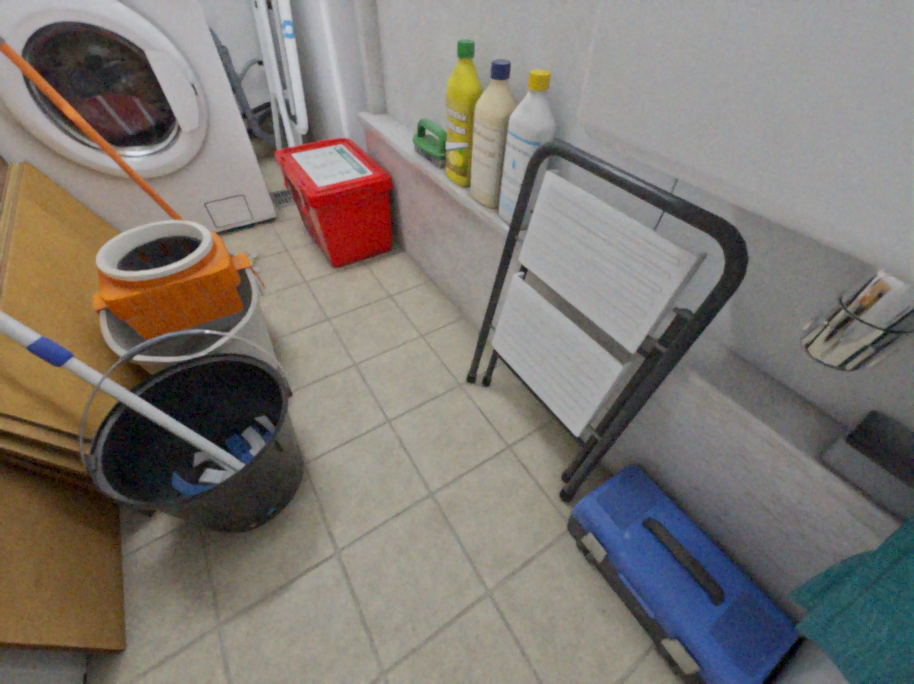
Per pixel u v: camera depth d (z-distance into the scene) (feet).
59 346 1.995
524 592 2.331
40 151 3.550
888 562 1.226
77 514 2.249
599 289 1.958
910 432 1.483
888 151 0.699
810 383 1.714
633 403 1.976
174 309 2.718
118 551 2.418
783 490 1.768
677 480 2.295
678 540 2.131
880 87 0.679
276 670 2.081
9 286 2.413
